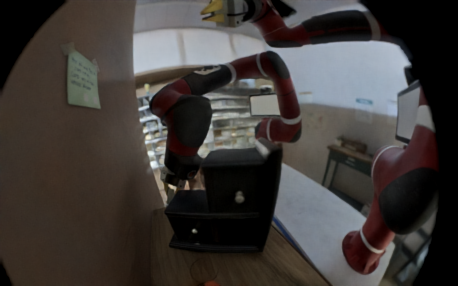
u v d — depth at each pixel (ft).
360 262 0.479
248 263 0.722
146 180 1.500
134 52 3.450
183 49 4.231
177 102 0.680
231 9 0.262
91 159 0.443
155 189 1.913
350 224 0.989
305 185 2.098
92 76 0.358
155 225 1.160
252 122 6.343
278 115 2.107
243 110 6.001
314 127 4.861
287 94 1.181
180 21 2.961
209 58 4.855
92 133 0.457
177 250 0.885
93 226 0.356
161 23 2.776
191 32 3.797
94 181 0.448
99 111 0.518
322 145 4.719
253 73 1.187
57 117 0.190
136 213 0.905
